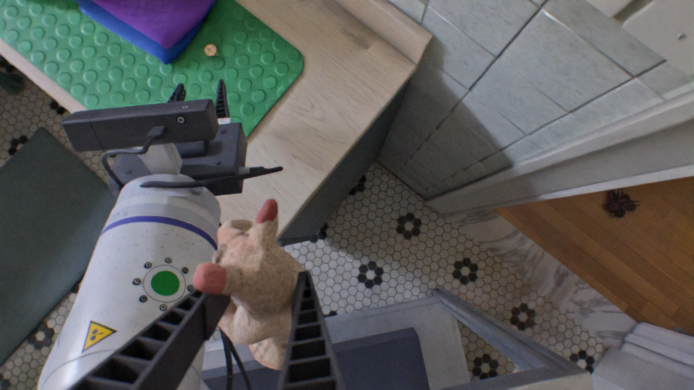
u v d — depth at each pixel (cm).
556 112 49.6
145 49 57.9
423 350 126.7
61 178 145.5
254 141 58.8
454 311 114.8
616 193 147.2
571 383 56.0
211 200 38.0
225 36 59.9
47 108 148.9
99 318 26.8
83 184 145.0
